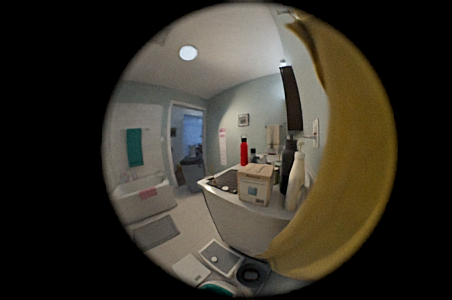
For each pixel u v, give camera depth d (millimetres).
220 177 457
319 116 213
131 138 437
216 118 1886
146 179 695
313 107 260
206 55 589
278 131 1172
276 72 1060
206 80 1190
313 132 289
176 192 1194
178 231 431
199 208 964
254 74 1173
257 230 234
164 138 1140
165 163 1167
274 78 1127
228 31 273
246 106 1464
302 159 196
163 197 676
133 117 428
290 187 196
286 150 276
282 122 1199
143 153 714
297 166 195
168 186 795
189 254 214
